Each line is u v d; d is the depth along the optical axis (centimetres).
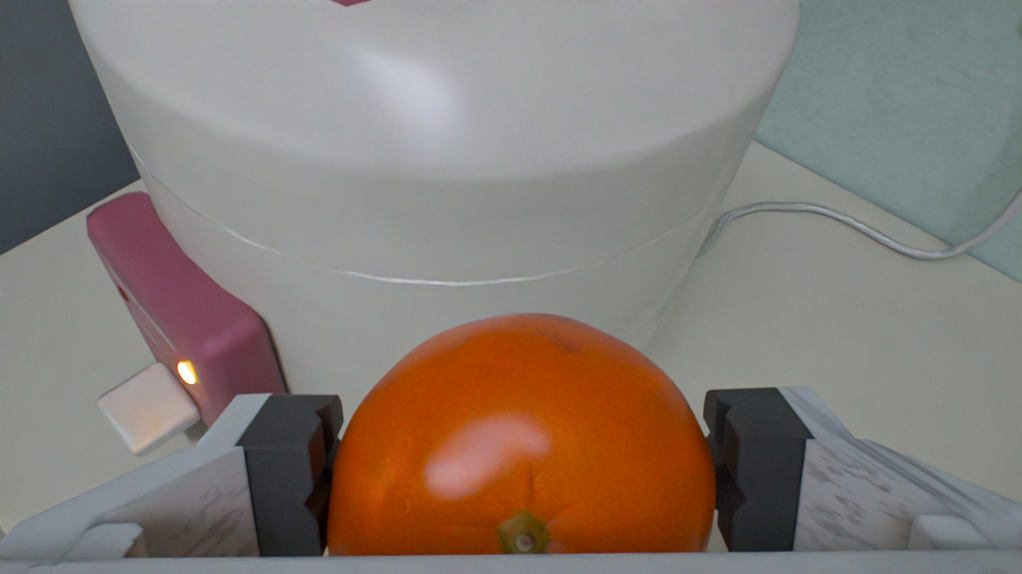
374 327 23.2
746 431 9.2
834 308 44.1
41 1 40.0
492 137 17.9
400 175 17.9
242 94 18.0
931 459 38.1
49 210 47.5
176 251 25.9
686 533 8.7
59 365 36.9
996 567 5.5
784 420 9.4
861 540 8.5
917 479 8.0
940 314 44.6
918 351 42.6
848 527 8.6
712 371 40.4
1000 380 41.8
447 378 9.0
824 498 8.9
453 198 18.5
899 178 48.7
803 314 43.6
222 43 18.1
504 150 18.0
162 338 26.6
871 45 44.9
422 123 17.7
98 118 46.7
